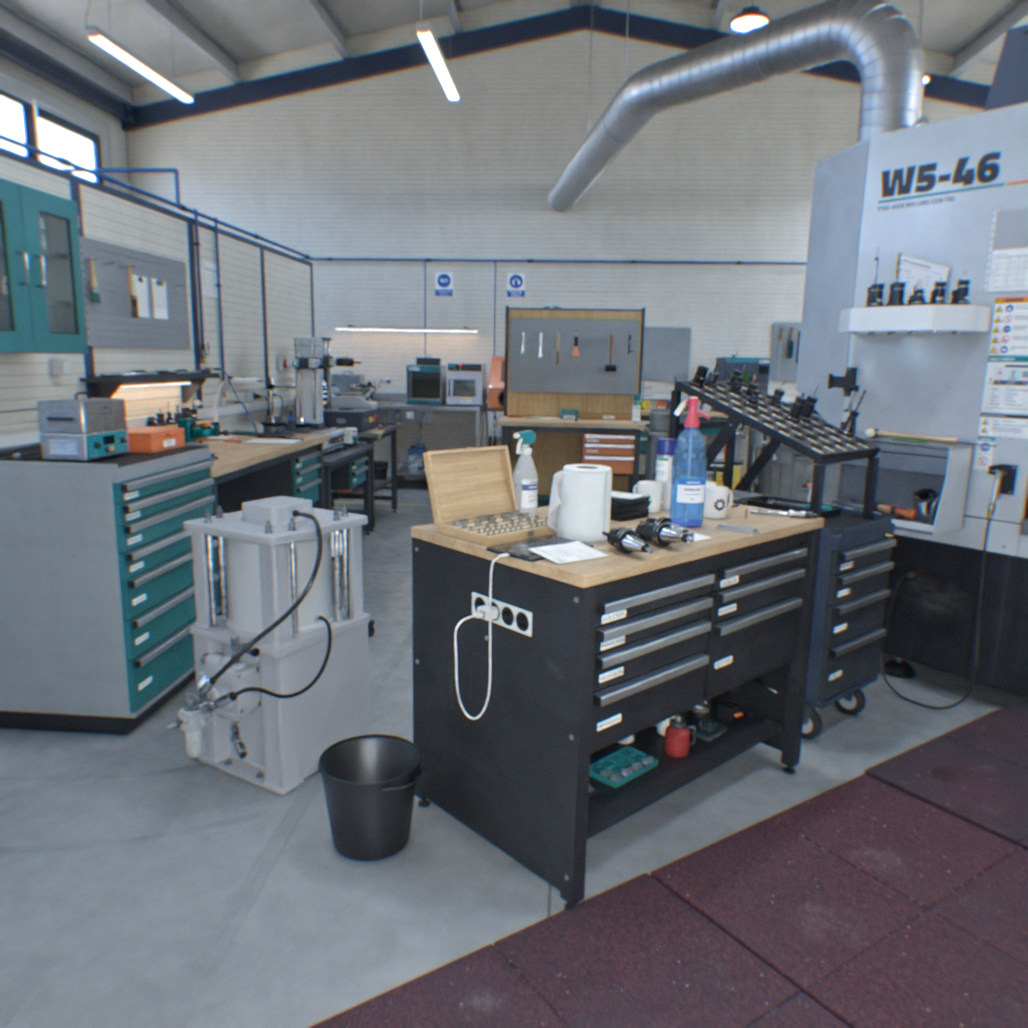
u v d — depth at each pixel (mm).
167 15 7142
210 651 2683
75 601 2862
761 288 8589
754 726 2744
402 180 8675
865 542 2942
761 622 2505
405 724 3089
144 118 8702
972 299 3206
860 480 3639
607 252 8646
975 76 8041
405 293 8901
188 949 1900
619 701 2073
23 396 3409
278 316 6288
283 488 4704
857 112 8190
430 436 9184
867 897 2101
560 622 1942
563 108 8408
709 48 4610
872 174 3464
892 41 3821
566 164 8510
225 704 2430
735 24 6022
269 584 2474
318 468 5100
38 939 1924
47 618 2884
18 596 2876
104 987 1782
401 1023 1675
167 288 4537
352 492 6560
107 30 7444
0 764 2734
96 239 3885
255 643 2437
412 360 9035
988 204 3125
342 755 2395
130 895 2086
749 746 2628
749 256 8537
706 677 2345
